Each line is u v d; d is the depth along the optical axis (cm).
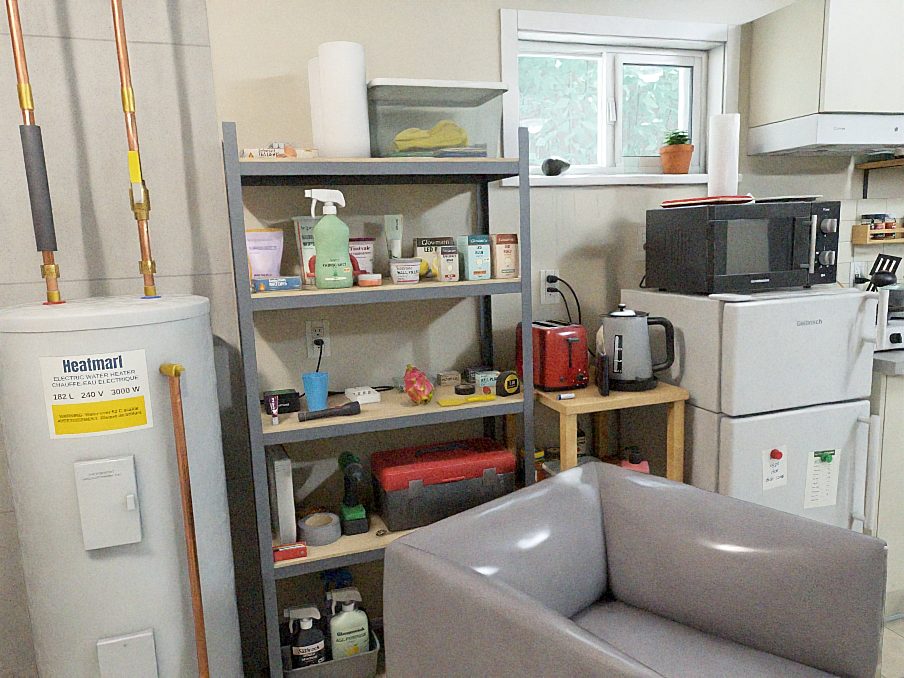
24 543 148.1
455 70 205.6
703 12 230.3
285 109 191.5
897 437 206.8
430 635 124.4
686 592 143.5
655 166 242.2
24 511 145.5
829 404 196.4
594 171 233.9
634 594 152.9
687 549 144.7
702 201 192.7
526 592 139.1
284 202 195.0
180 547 152.3
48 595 146.6
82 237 179.5
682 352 201.4
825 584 130.1
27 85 146.0
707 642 137.5
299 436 171.5
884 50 216.9
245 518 204.0
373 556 182.7
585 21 215.6
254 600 208.5
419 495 190.3
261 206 193.1
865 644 129.5
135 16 176.4
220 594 164.0
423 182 205.0
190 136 184.4
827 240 200.8
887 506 209.7
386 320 209.7
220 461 165.7
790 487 194.0
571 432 183.7
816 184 256.3
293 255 197.9
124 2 175.1
